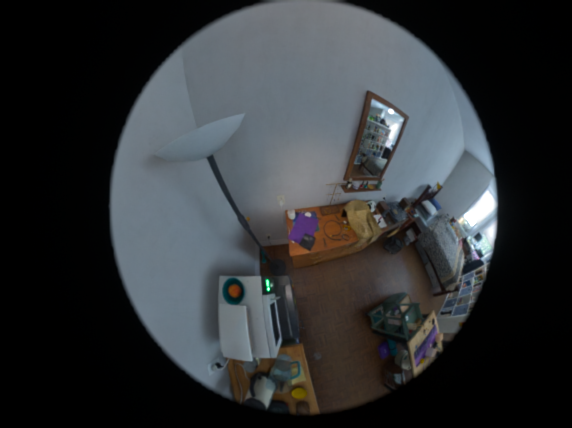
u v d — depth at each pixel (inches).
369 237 36.97
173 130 8.09
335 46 8.09
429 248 47.45
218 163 23.26
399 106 17.42
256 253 56.73
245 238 45.77
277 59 9.88
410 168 38.84
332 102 18.45
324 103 18.56
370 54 8.16
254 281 18.37
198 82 7.49
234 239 34.74
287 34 5.82
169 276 6.80
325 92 16.56
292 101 17.44
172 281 7.02
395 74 10.36
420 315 15.26
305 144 26.00
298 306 44.08
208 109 12.88
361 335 30.75
